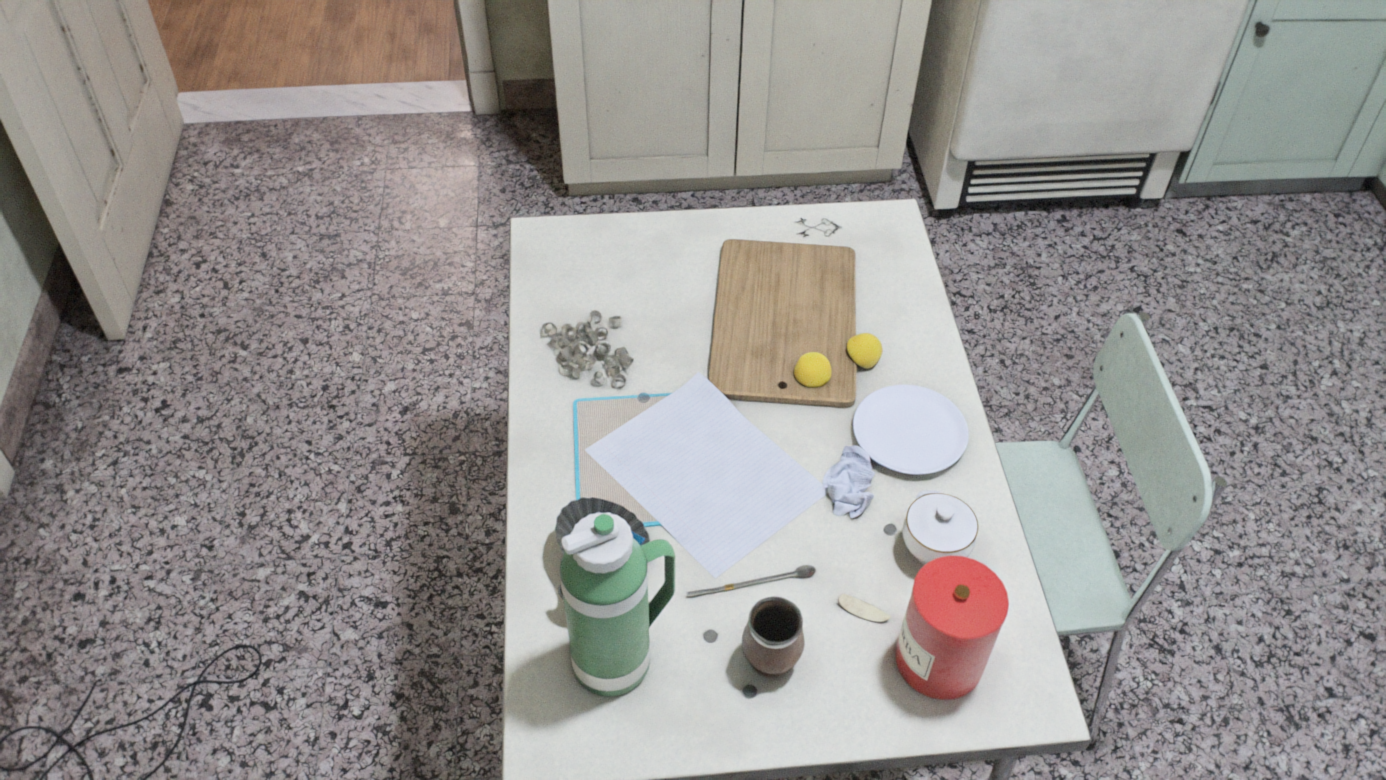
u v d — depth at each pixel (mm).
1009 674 1501
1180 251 3159
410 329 2893
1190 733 2271
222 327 2879
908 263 1987
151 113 3109
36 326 2740
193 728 2216
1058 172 3112
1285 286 3085
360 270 3020
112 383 2755
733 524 1635
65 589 2397
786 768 1415
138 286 2942
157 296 2941
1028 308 3004
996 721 1460
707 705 1462
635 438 1723
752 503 1659
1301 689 2337
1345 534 2582
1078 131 2915
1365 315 3025
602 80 2917
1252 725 2284
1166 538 1767
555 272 1948
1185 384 2852
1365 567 2527
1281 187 3315
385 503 2560
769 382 1782
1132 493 2637
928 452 1718
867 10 2849
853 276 1937
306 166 3278
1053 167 3085
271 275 3000
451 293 2977
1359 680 2352
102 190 2779
